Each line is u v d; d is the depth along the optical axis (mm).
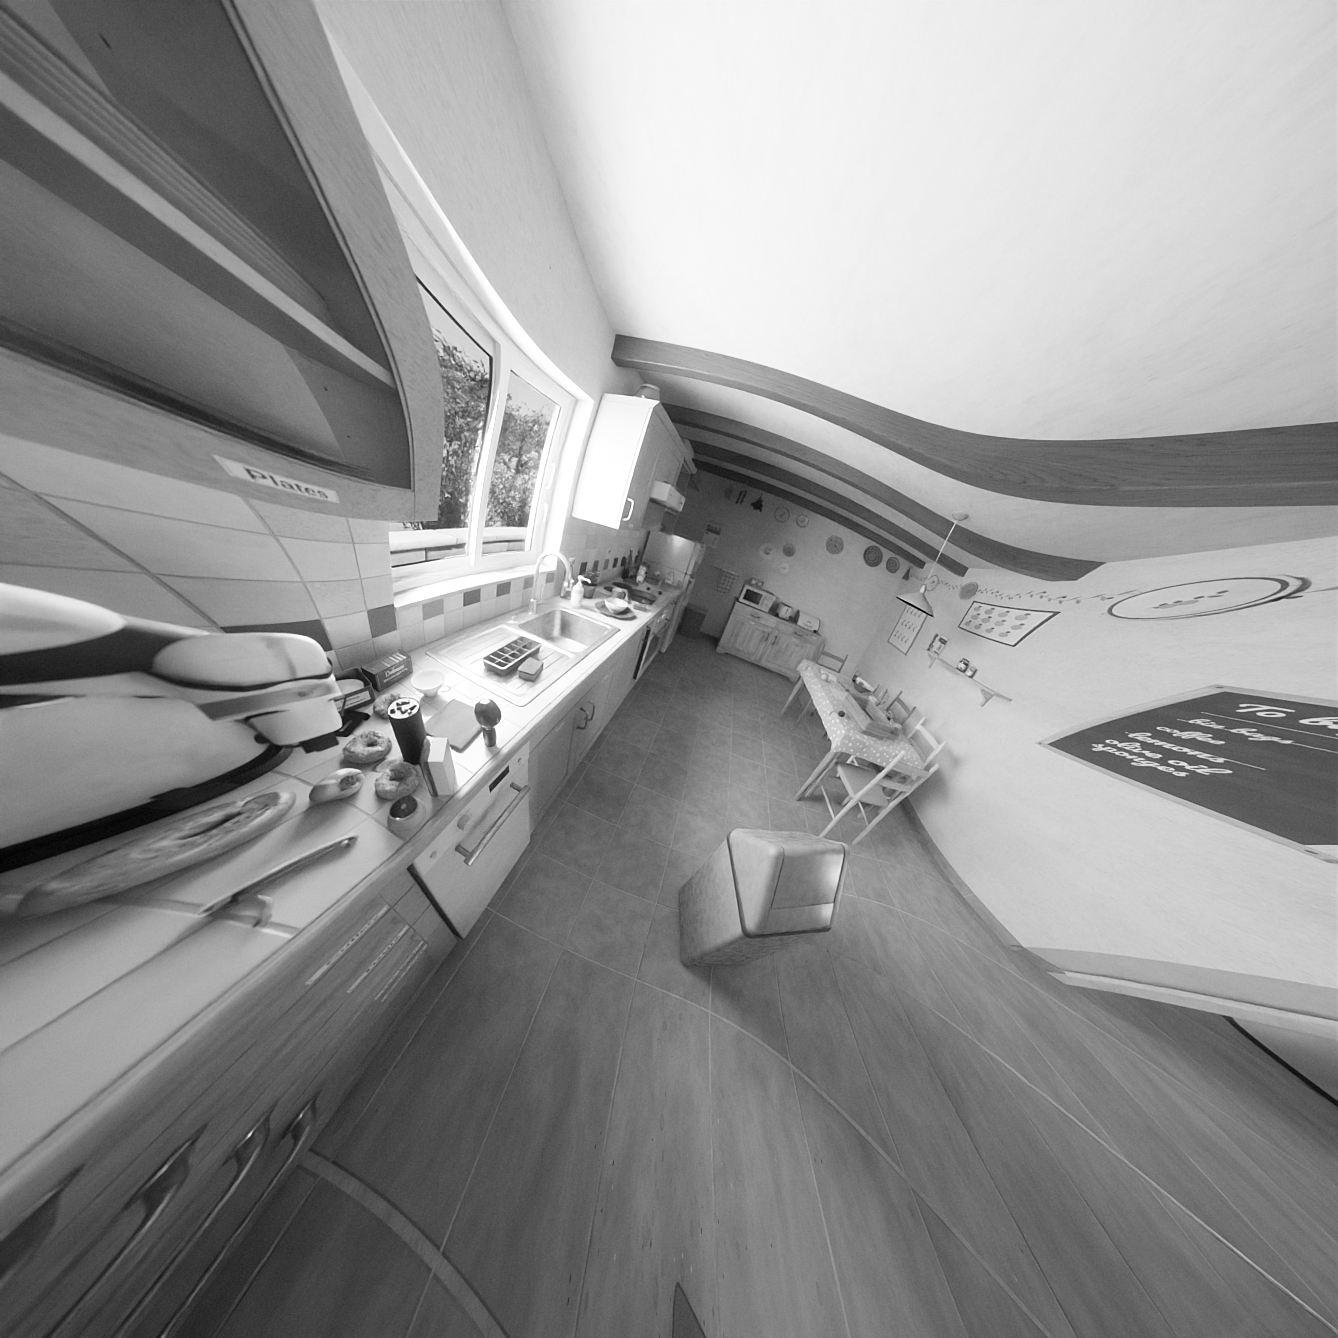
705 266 703
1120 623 1392
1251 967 1057
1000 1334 702
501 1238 562
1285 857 1059
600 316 930
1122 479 904
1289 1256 1012
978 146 519
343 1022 448
